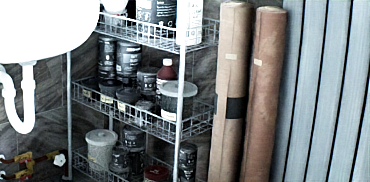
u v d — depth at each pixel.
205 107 2.118
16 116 2.008
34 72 2.203
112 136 2.209
